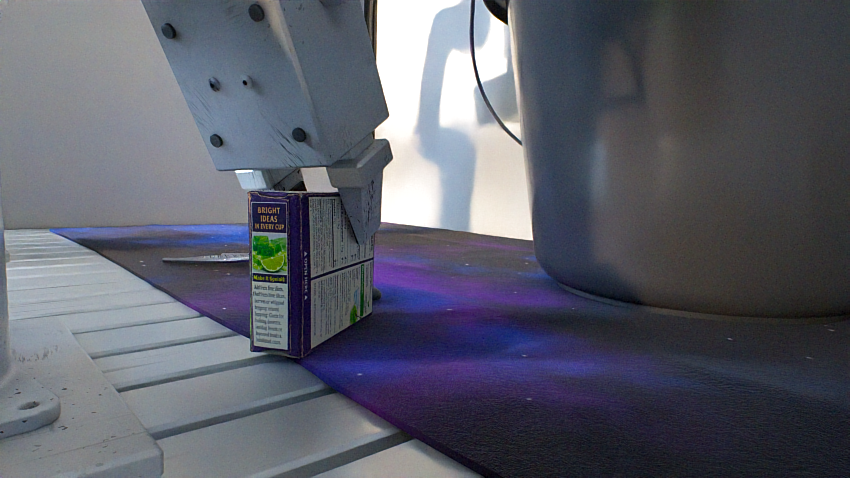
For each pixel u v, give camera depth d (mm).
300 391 215
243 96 227
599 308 362
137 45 843
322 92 223
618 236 342
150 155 872
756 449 170
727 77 289
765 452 168
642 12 303
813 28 273
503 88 865
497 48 870
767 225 302
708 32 288
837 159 289
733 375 232
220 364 242
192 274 437
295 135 226
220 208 954
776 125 288
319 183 1077
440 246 692
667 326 320
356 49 244
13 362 192
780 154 291
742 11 279
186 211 917
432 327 301
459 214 954
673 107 304
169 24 221
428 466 160
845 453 169
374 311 334
